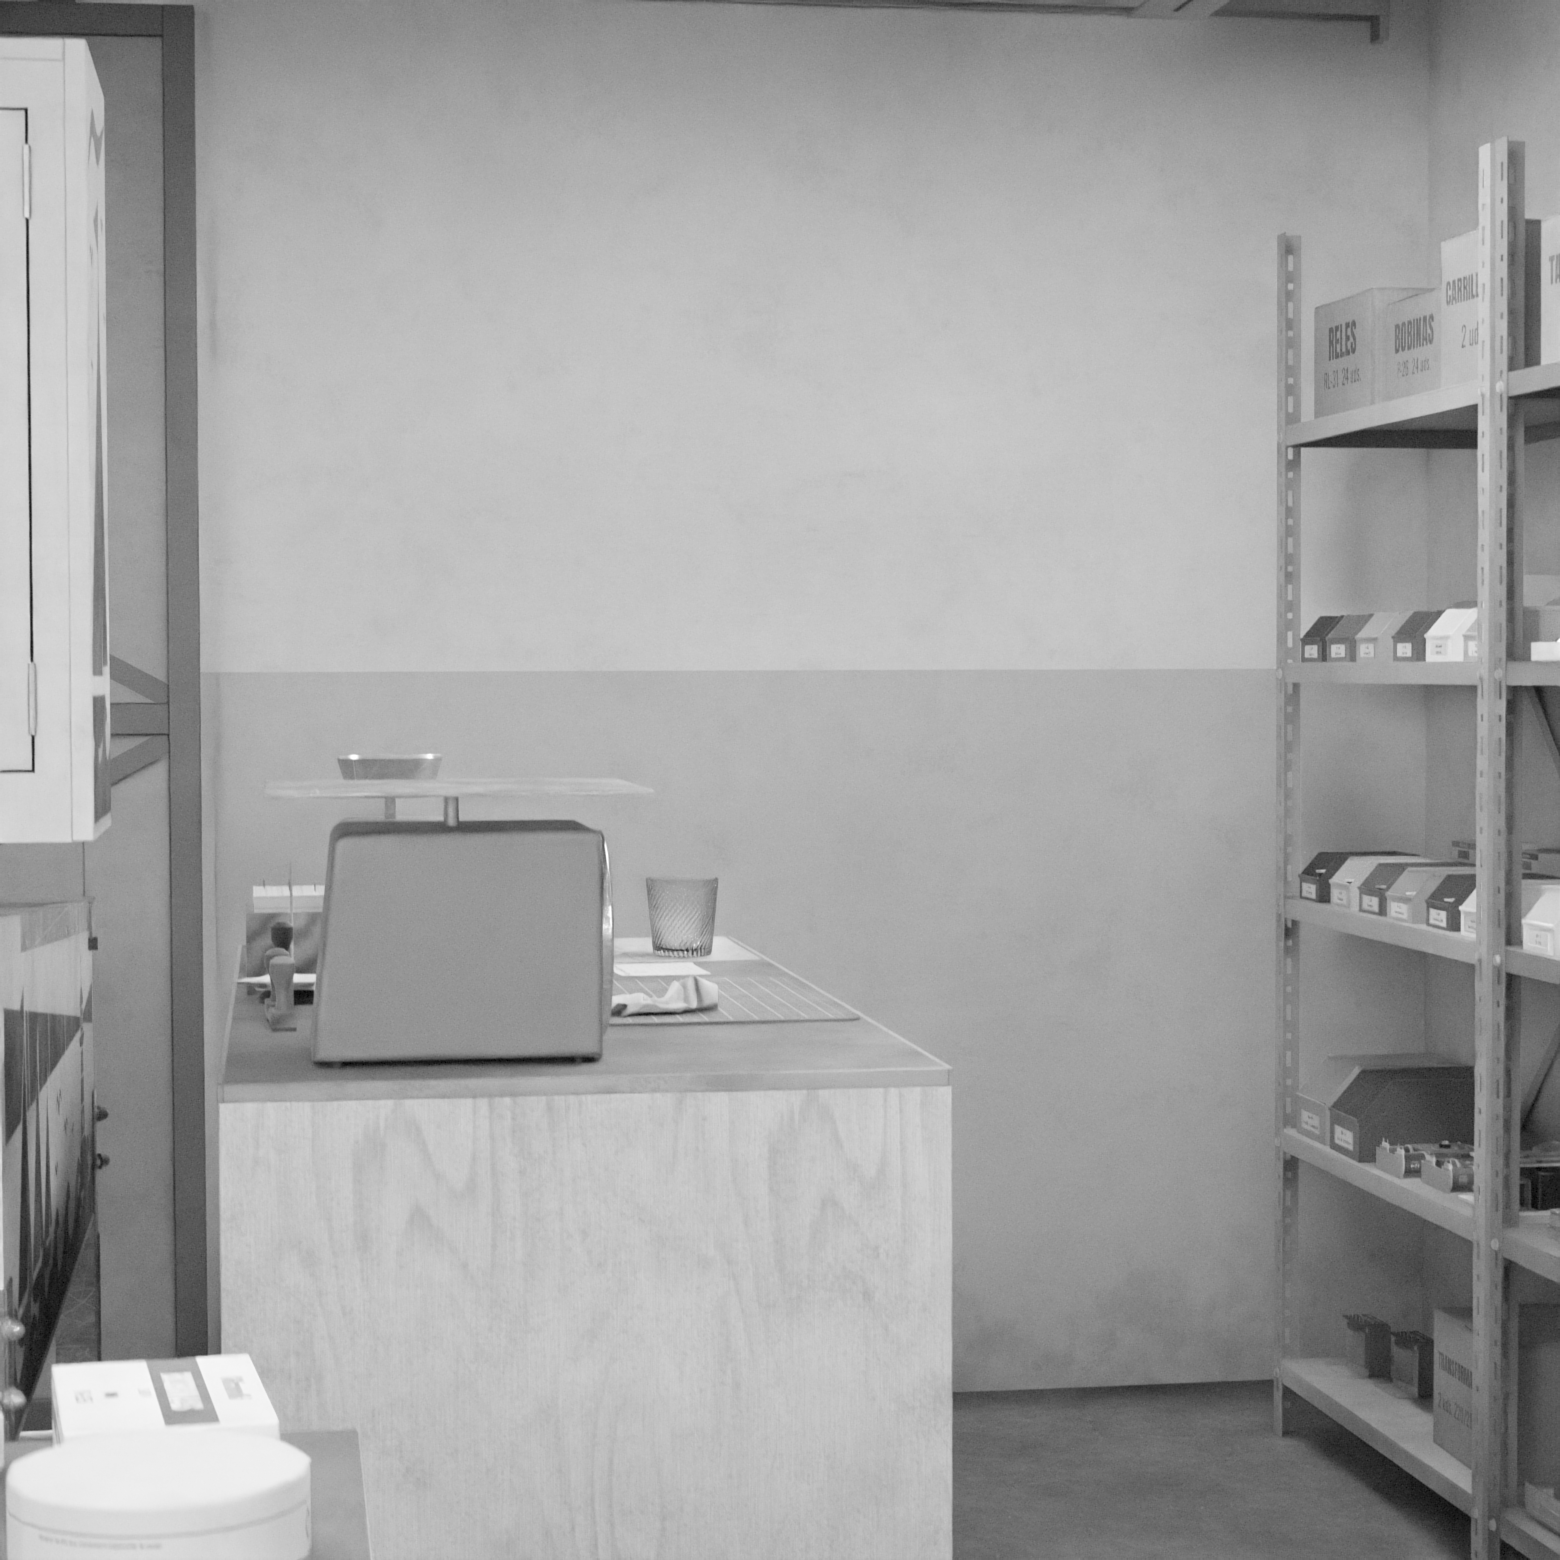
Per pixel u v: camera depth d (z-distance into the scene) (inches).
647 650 211.30
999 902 215.67
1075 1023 216.83
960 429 214.03
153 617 203.57
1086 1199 217.43
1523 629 169.88
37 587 104.47
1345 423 189.76
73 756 104.84
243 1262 107.14
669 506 211.16
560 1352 108.94
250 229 206.20
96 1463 55.51
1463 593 212.81
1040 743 215.69
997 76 213.49
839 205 212.16
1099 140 214.75
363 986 110.70
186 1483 54.12
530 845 111.42
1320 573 218.34
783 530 212.42
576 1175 108.79
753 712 212.54
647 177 210.09
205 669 206.84
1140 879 217.15
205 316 205.97
